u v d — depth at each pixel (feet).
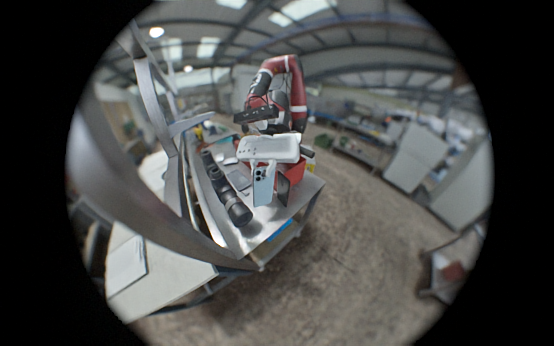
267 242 2.697
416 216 3.686
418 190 4.342
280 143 0.896
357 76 19.236
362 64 12.517
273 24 8.684
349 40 10.273
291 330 1.322
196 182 1.774
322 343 0.900
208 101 26.072
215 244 0.661
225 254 0.710
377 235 3.407
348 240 3.451
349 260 2.856
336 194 5.323
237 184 1.719
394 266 2.222
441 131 5.131
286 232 2.945
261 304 1.928
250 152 0.992
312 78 21.456
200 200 1.477
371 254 2.856
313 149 9.205
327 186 5.770
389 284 1.789
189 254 0.392
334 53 14.422
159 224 0.233
